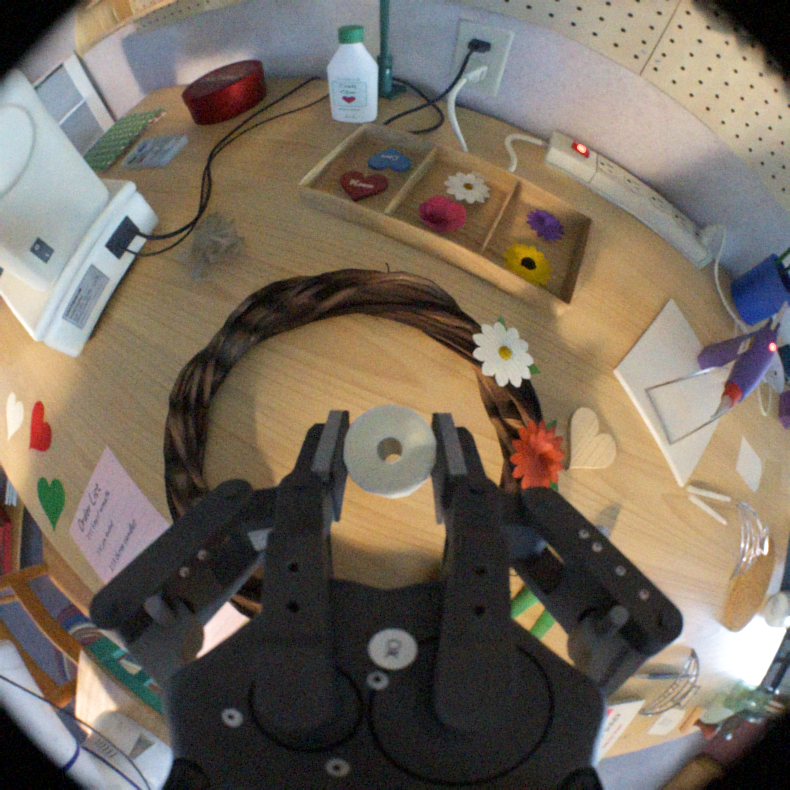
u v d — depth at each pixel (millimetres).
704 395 267
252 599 186
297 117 331
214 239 265
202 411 224
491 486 88
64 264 181
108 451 236
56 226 150
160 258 279
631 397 265
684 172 262
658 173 295
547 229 286
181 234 285
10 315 259
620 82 206
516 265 275
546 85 270
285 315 239
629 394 266
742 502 245
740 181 200
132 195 222
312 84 354
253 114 328
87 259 206
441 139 326
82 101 329
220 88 275
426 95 363
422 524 240
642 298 293
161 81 375
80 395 245
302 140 319
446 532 95
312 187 289
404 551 236
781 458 265
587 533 70
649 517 245
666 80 153
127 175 311
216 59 332
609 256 302
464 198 300
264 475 242
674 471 251
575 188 322
